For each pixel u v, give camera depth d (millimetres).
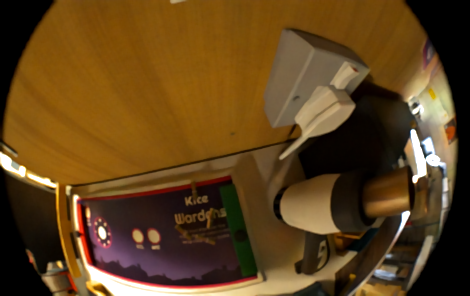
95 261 138
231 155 281
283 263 189
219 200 243
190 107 127
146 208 228
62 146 83
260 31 67
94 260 139
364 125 105
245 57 88
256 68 100
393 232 152
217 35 66
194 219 227
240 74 103
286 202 179
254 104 148
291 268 182
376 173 92
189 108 127
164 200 237
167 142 175
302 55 57
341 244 172
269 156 281
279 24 62
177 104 117
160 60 71
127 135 132
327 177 123
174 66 80
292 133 265
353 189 73
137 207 226
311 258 137
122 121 109
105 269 137
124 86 76
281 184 257
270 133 236
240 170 268
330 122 89
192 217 228
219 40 70
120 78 68
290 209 161
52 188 825
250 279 176
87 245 149
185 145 198
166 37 57
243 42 75
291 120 118
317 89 79
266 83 119
